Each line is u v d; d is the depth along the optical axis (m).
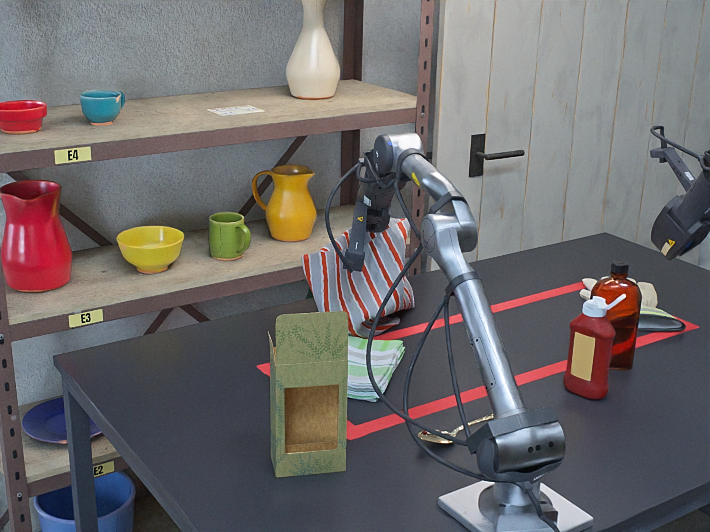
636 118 2.744
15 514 2.024
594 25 2.553
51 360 2.328
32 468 2.045
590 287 2.234
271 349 1.452
